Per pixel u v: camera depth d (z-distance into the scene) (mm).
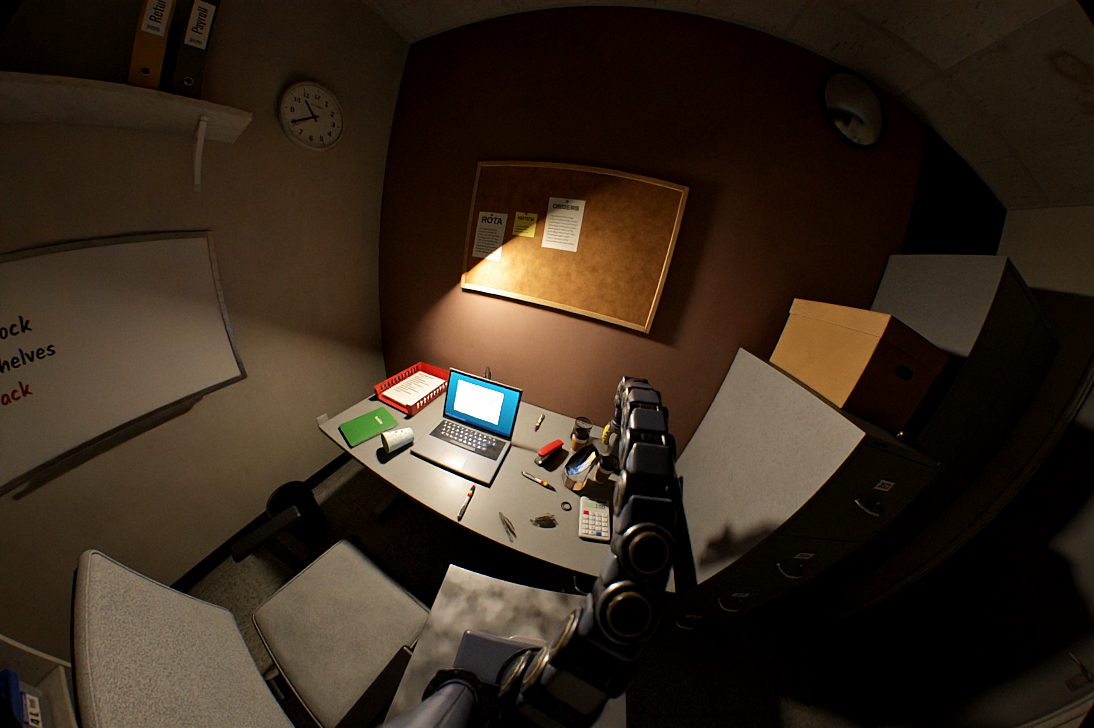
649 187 683
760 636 603
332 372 1041
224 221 365
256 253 517
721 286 747
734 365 807
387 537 923
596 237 808
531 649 210
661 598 136
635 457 227
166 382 281
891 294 428
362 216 925
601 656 113
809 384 469
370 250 1059
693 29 365
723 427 769
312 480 964
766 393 579
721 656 562
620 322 896
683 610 624
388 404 907
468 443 821
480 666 178
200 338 385
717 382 879
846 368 351
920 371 228
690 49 412
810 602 683
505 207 850
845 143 354
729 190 607
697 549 619
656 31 409
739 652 559
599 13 417
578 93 602
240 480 559
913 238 345
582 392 1080
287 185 524
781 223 582
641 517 182
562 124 672
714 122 520
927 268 275
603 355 988
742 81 411
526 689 106
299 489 790
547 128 691
